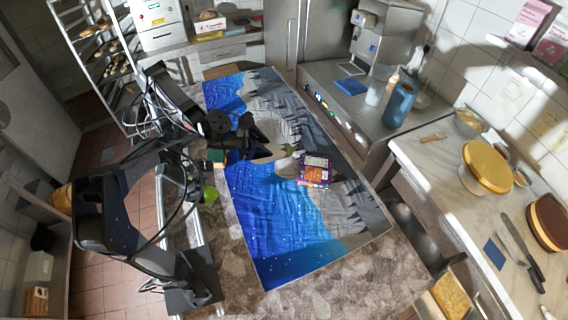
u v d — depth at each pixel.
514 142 0.719
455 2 0.763
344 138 1.027
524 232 0.512
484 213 0.586
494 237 0.520
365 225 0.672
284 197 0.743
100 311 0.929
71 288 0.976
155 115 0.699
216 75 2.115
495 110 0.784
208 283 0.517
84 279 1.046
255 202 0.727
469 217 0.582
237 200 0.730
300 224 0.677
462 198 0.635
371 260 0.592
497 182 0.534
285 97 1.141
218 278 0.551
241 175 0.801
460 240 0.597
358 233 0.654
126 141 2.003
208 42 1.570
